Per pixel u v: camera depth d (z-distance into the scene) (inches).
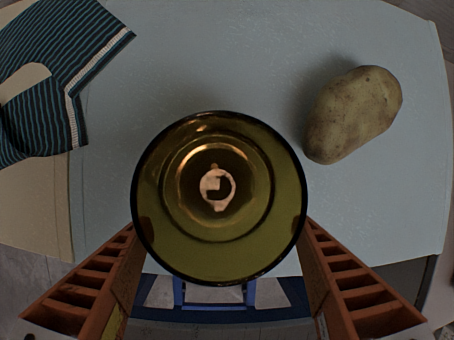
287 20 6.94
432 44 7.00
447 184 7.21
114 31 6.78
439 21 6.93
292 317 11.14
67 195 7.10
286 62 7.00
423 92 7.07
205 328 10.42
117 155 7.04
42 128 6.89
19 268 42.24
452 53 8.99
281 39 6.97
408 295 11.04
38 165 7.02
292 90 7.03
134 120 7.01
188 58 6.97
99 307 2.56
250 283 34.39
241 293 42.78
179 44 6.94
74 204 7.08
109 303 2.83
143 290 14.75
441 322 9.37
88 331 2.18
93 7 6.74
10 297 42.51
